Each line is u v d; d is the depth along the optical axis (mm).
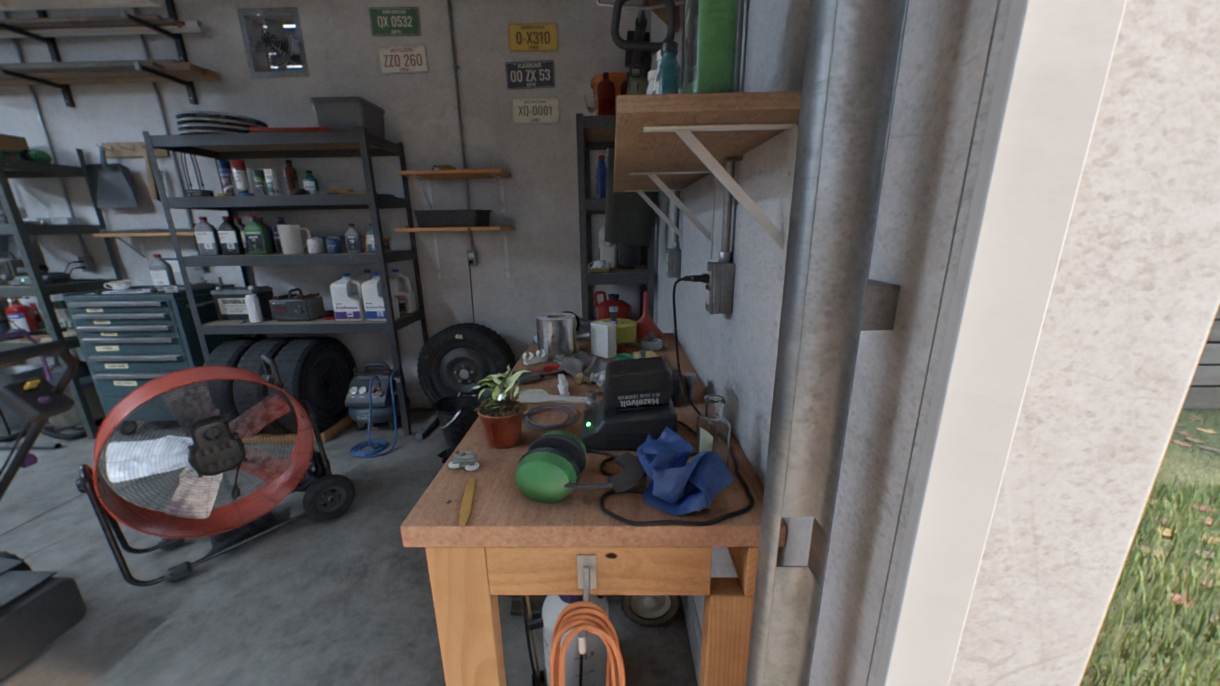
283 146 2646
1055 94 260
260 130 2384
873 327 380
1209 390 2970
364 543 1836
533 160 2792
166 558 1770
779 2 627
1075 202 287
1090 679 1241
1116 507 348
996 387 310
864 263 341
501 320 3079
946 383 311
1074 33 252
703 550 629
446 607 666
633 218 1831
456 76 2652
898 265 373
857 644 442
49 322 2628
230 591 1600
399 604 1531
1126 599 1502
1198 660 1232
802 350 385
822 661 518
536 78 2663
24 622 1384
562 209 2869
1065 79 258
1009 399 312
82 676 1298
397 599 1552
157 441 1671
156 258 2798
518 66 2647
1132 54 264
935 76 328
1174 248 294
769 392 684
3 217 2518
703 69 512
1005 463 326
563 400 1062
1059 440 333
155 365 2705
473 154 2789
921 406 347
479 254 2958
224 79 2699
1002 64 263
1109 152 279
